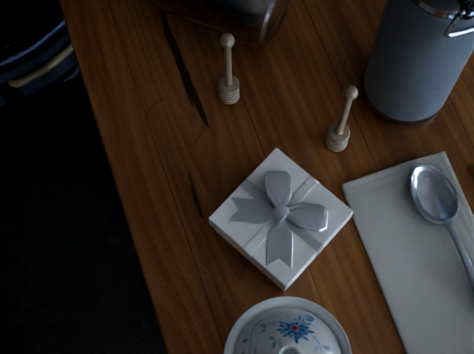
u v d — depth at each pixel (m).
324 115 0.749
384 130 0.743
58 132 1.045
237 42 0.778
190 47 0.777
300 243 0.665
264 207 0.676
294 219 0.663
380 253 0.697
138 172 0.730
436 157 0.724
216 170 0.730
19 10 1.347
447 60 0.614
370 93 0.723
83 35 0.783
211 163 0.733
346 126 0.717
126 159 0.735
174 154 0.736
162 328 0.679
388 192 0.716
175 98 0.757
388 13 0.611
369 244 0.700
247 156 0.735
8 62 1.325
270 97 0.756
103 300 0.965
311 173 0.728
